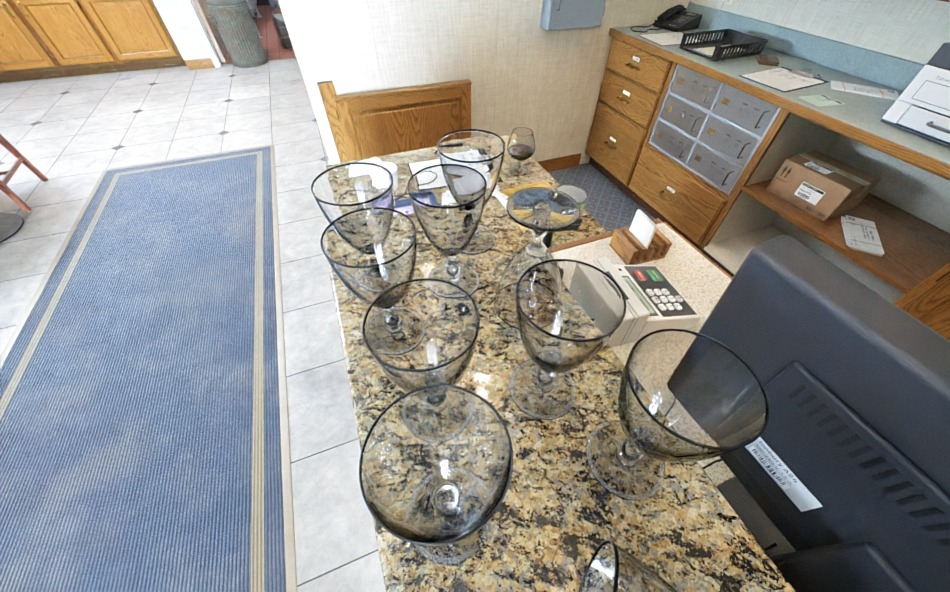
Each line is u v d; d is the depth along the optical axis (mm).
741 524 328
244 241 2246
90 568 1164
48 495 1301
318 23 1716
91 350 1707
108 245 2204
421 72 2029
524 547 315
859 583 312
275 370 1650
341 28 1761
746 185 1821
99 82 4008
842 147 1817
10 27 3654
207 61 4321
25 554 1186
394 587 295
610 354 448
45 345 1722
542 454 367
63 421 1480
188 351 1711
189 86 3964
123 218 2384
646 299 665
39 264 2087
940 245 1506
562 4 1969
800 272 287
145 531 1233
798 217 1625
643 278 706
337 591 1134
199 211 2446
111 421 1483
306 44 1753
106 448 1412
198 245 2215
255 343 1745
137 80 4064
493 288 519
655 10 2282
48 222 2345
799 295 285
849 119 1366
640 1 2208
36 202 2490
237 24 4101
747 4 2042
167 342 1743
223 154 2970
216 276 2042
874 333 250
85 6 3739
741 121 1720
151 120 3380
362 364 433
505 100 2326
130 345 1729
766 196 1735
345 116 1967
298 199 2556
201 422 1485
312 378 1625
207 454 1402
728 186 1865
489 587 296
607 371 432
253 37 4275
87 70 4127
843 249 1485
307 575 1160
